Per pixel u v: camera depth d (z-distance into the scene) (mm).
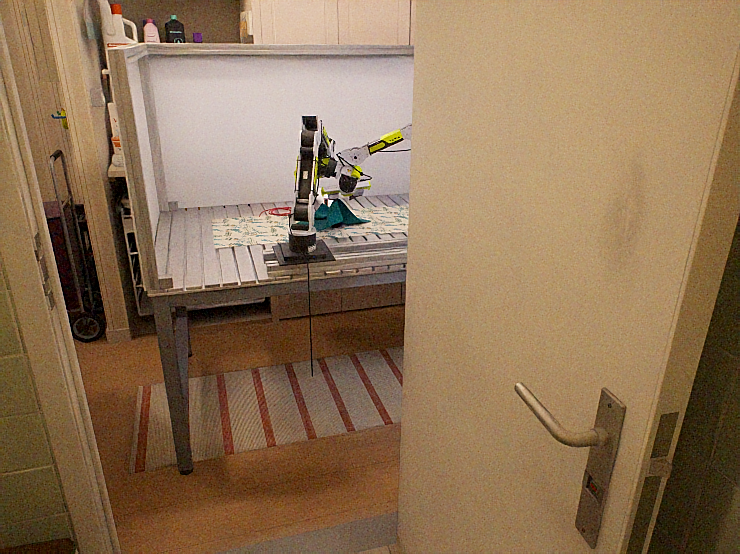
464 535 1174
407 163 2814
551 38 710
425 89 1174
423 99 1191
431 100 1145
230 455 2163
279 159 2626
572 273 709
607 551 687
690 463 755
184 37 2930
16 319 1212
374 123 2690
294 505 1937
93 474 1438
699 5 487
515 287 861
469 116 971
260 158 2599
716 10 471
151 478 2047
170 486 2012
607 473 664
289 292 1906
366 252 1974
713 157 487
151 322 3144
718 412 703
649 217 568
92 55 2726
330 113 2613
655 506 646
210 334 3027
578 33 656
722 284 679
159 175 2473
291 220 1889
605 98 619
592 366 685
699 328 555
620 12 584
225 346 2913
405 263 1992
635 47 567
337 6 2659
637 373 606
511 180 844
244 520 1875
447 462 1240
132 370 2697
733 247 660
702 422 729
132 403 2458
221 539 1804
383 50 2544
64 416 1313
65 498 1407
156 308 1795
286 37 2635
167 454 2157
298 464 2122
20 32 3027
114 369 2703
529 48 763
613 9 594
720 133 478
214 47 2337
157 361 2773
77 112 2501
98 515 1454
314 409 2425
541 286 785
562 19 684
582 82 656
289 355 2838
